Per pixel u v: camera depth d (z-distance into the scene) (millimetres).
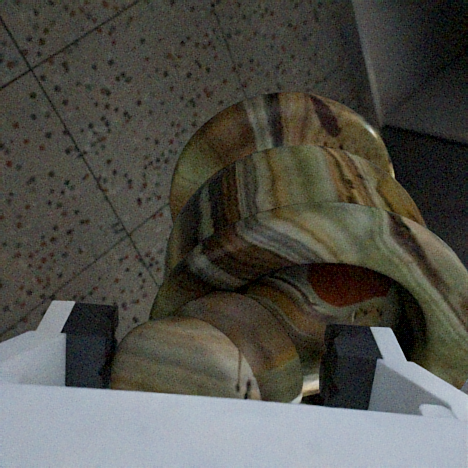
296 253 160
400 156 1686
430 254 163
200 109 1466
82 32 1248
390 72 1638
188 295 167
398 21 1597
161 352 142
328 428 104
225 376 133
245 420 104
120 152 1375
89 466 92
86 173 1342
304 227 157
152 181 1447
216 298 153
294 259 161
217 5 1411
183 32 1380
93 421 101
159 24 1341
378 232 159
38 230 1316
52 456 93
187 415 104
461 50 1784
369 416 109
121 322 1515
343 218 157
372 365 144
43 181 1291
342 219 157
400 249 162
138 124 1381
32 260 1329
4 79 1187
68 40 1236
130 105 1356
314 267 175
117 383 152
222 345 137
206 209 185
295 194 173
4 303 1321
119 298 1491
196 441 99
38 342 136
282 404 110
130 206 1432
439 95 1670
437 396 130
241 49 1485
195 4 1378
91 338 142
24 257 1316
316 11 1588
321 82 1671
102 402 105
